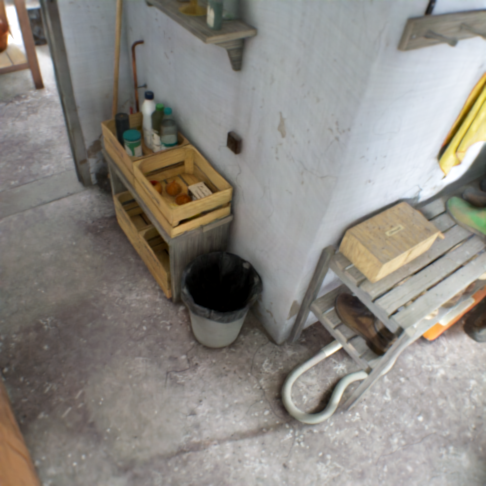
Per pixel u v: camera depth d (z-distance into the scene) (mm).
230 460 1528
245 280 1740
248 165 1496
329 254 1408
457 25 937
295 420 1652
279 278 1627
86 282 1989
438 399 1762
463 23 945
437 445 1628
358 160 1143
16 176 2428
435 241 1522
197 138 1750
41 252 2080
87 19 1793
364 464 1559
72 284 1973
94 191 2407
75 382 1663
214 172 1684
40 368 1685
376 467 1554
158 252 2143
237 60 1277
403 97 1054
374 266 1323
